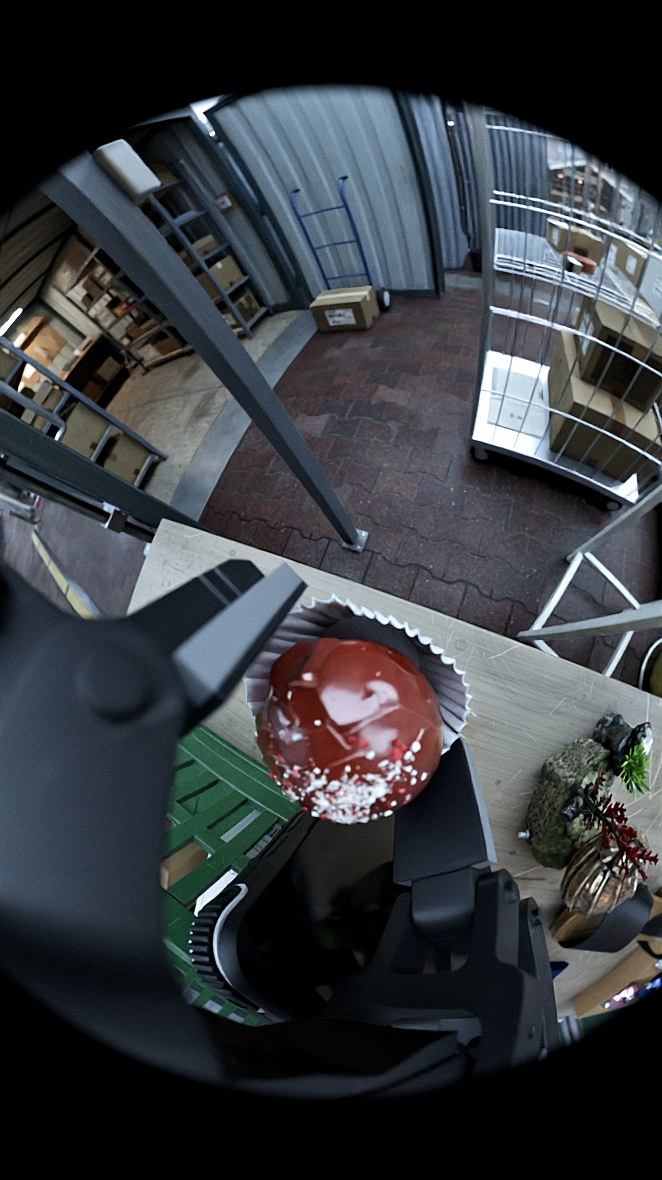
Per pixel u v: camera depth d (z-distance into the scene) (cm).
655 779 10.4
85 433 111.6
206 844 10.7
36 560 260.3
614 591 78.7
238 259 116.9
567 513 90.3
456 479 107.6
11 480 23.1
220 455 152.0
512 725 16.7
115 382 301.2
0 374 42.8
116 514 44.9
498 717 17.2
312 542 121.6
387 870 6.6
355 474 121.8
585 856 7.2
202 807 21.5
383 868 6.5
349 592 22.3
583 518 87.5
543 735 15.7
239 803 15.5
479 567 98.9
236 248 106.2
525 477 98.3
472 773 5.4
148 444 152.8
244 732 22.7
